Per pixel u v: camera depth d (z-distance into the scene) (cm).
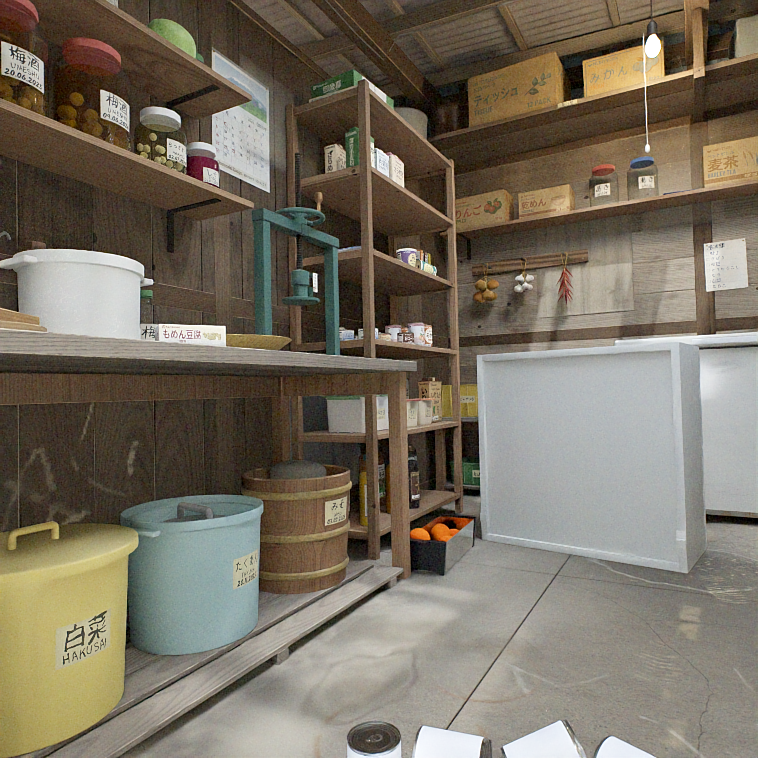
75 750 93.1
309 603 158.1
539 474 218.6
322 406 246.7
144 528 126.1
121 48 148.5
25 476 136.7
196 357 106.8
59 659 94.9
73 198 149.8
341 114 230.8
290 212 178.2
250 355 119.9
